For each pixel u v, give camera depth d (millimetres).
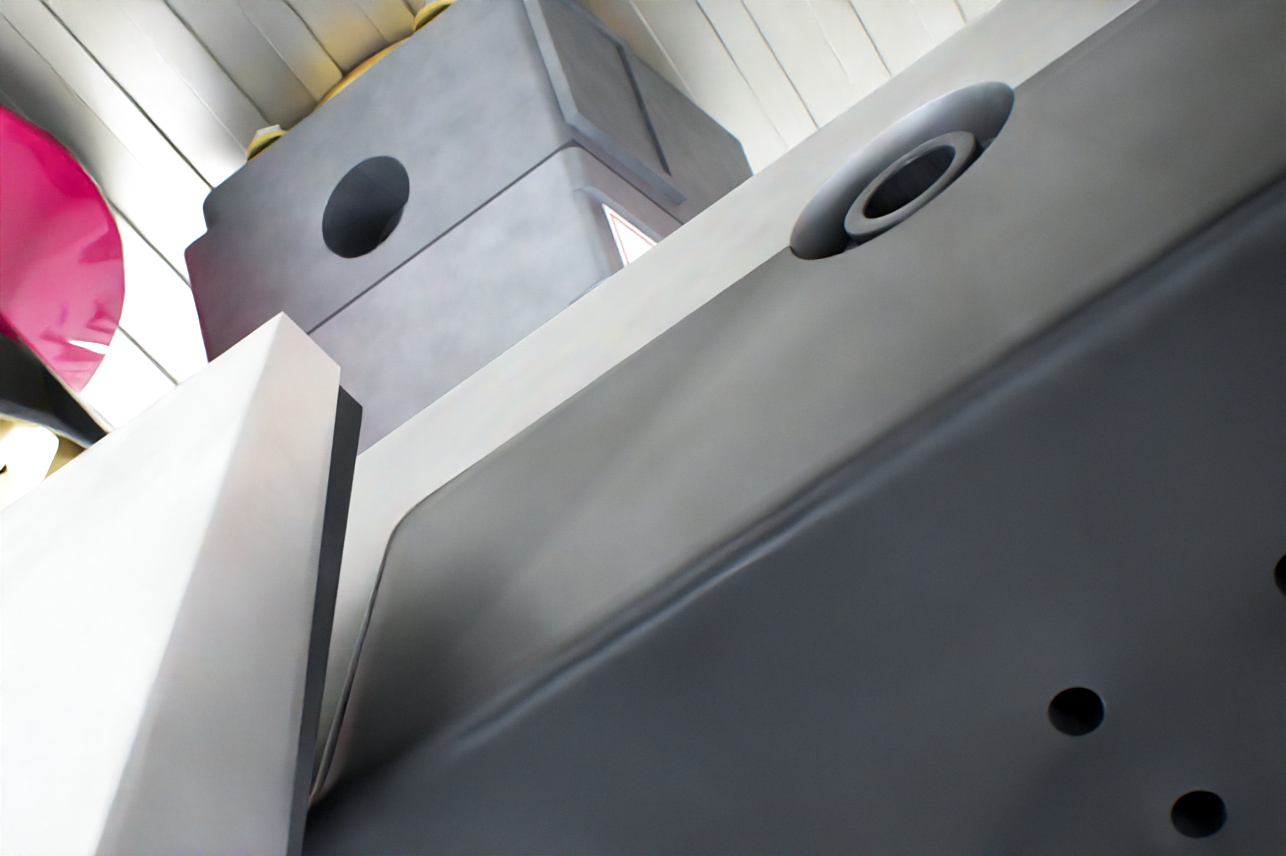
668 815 88
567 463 99
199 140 509
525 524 97
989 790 87
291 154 495
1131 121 89
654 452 95
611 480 95
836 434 85
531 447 103
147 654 85
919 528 83
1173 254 80
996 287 86
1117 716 85
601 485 95
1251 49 87
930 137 104
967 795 87
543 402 106
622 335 106
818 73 529
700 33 514
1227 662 84
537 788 88
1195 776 86
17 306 509
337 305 464
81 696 87
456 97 465
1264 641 84
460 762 88
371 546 107
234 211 491
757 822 88
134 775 80
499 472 103
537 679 87
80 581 96
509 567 95
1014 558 83
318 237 474
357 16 494
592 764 87
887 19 521
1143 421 81
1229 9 91
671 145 484
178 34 487
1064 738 86
